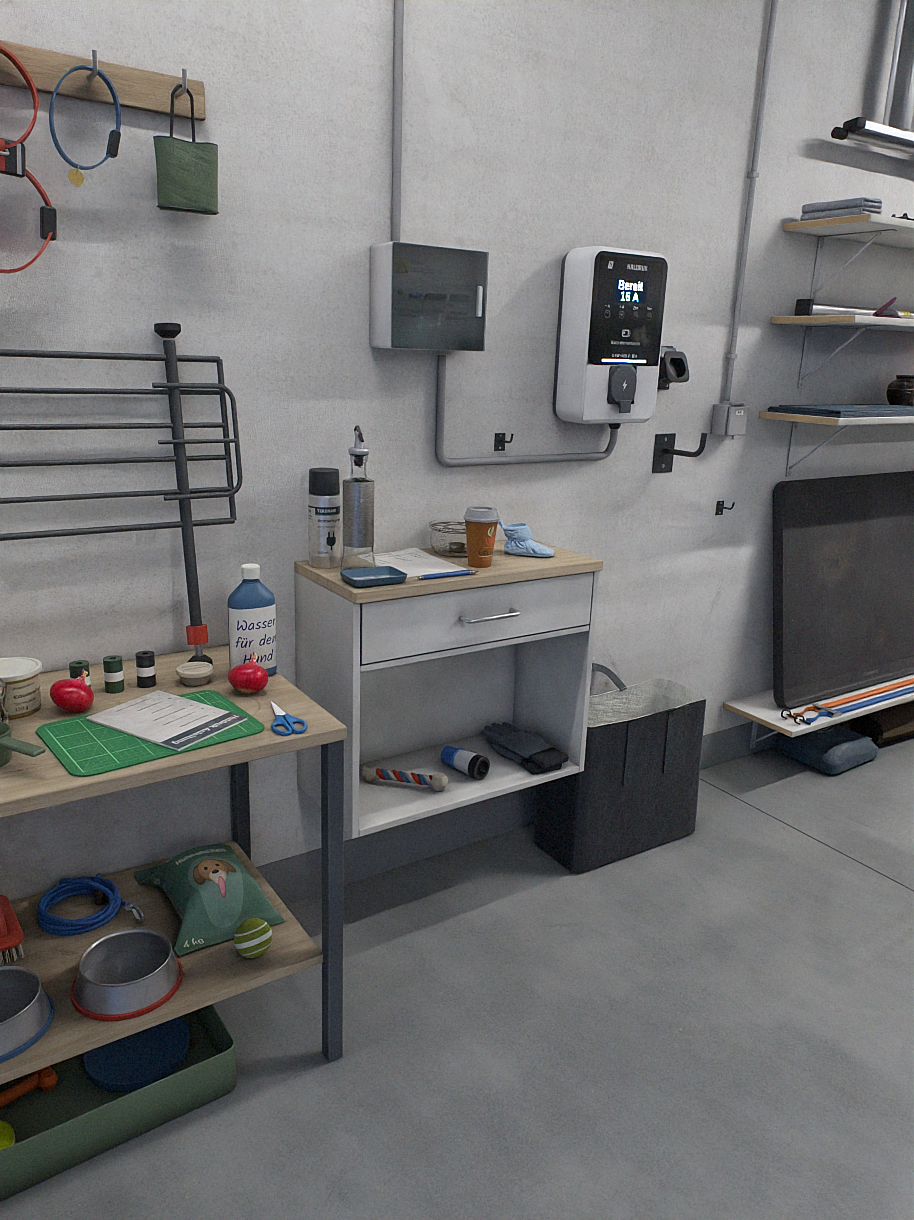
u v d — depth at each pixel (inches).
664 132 85.62
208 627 72.35
